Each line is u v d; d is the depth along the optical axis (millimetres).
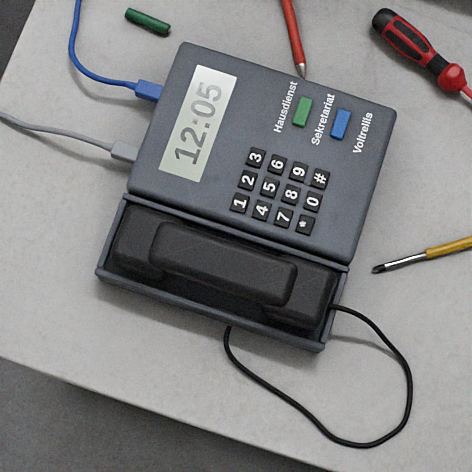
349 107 830
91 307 824
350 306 832
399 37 864
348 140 823
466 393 819
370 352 824
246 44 883
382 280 838
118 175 850
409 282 839
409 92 878
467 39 893
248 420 807
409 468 803
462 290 839
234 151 817
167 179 810
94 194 846
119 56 875
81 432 1541
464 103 878
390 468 803
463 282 841
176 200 806
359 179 816
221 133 820
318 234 804
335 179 815
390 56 886
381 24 869
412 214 853
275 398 812
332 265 805
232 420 807
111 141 857
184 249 770
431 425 812
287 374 817
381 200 854
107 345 817
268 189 808
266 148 819
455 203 856
